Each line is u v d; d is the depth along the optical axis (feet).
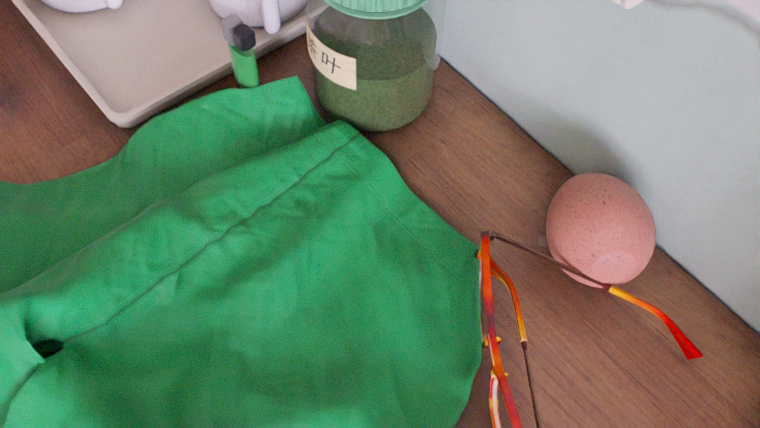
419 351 1.448
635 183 1.560
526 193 1.660
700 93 1.306
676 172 1.451
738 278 1.471
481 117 1.769
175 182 1.603
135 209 1.602
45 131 1.727
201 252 1.506
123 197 1.622
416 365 1.436
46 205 1.605
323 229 1.552
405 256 1.553
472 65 1.794
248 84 1.643
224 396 1.377
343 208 1.578
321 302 1.506
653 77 1.370
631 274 1.422
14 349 1.315
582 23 1.438
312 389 1.388
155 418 1.371
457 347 1.449
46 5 1.918
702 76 1.283
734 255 1.446
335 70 1.578
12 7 1.931
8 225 1.527
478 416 1.400
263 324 1.466
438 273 1.543
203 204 1.537
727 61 1.228
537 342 1.478
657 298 1.532
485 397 1.419
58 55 1.768
